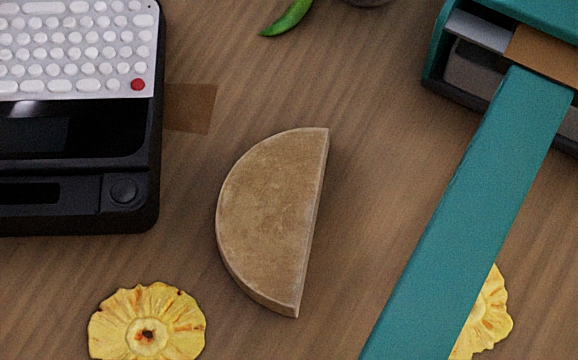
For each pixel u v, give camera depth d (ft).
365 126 2.157
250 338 1.944
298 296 1.890
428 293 1.673
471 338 1.926
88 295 1.985
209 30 2.272
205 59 2.237
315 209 1.990
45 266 2.014
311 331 1.950
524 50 1.879
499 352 1.930
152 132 1.992
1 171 1.933
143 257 2.022
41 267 2.013
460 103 2.146
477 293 1.677
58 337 1.947
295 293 1.884
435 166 2.113
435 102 2.184
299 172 2.005
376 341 1.636
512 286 1.991
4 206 1.919
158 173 2.061
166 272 2.007
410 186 2.092
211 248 2.030
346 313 1.967
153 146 1.996
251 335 1.947
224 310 1.970
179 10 2.297
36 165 1.930
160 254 2.025
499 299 1.962
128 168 1.935
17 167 1.929
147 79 2.084
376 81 2.209
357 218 2.059
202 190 2.089
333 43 2.255
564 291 1.986
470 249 1.708
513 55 1.874
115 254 2.025
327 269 2.009
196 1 2.309
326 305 1.974
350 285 1.993
